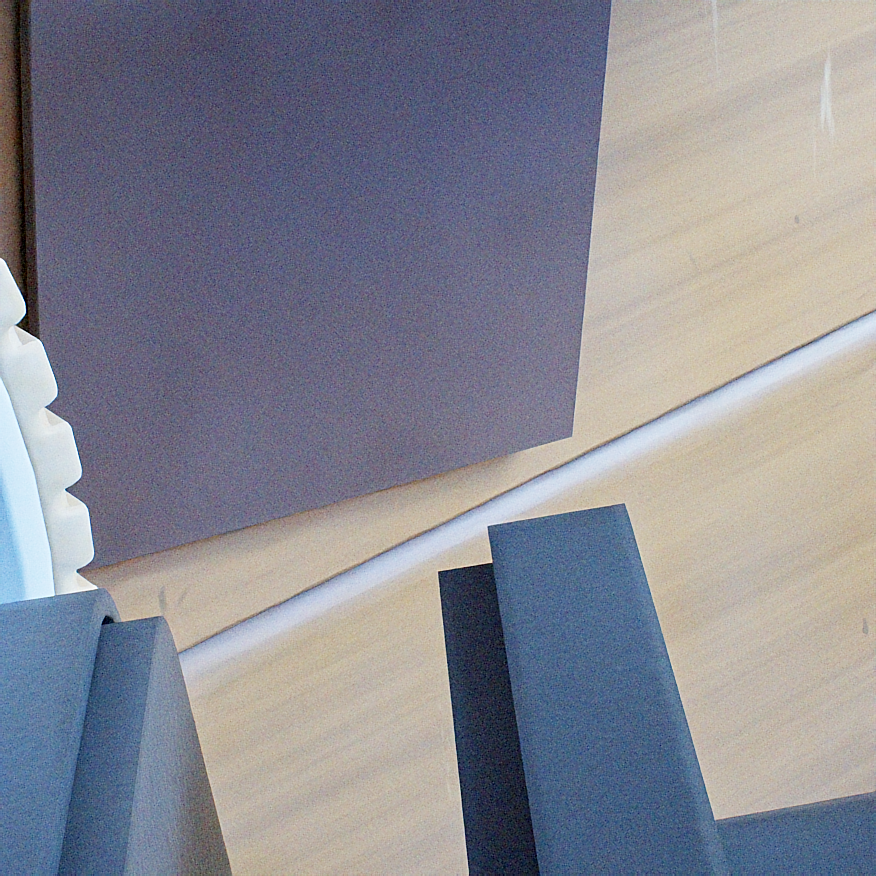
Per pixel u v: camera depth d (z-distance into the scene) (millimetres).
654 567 310
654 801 63
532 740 67
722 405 305
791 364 309
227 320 244
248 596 272
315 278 248
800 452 316
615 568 76
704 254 287
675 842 61
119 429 243
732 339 297
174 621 268
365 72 238
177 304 240
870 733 358
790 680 340
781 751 347
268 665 280
